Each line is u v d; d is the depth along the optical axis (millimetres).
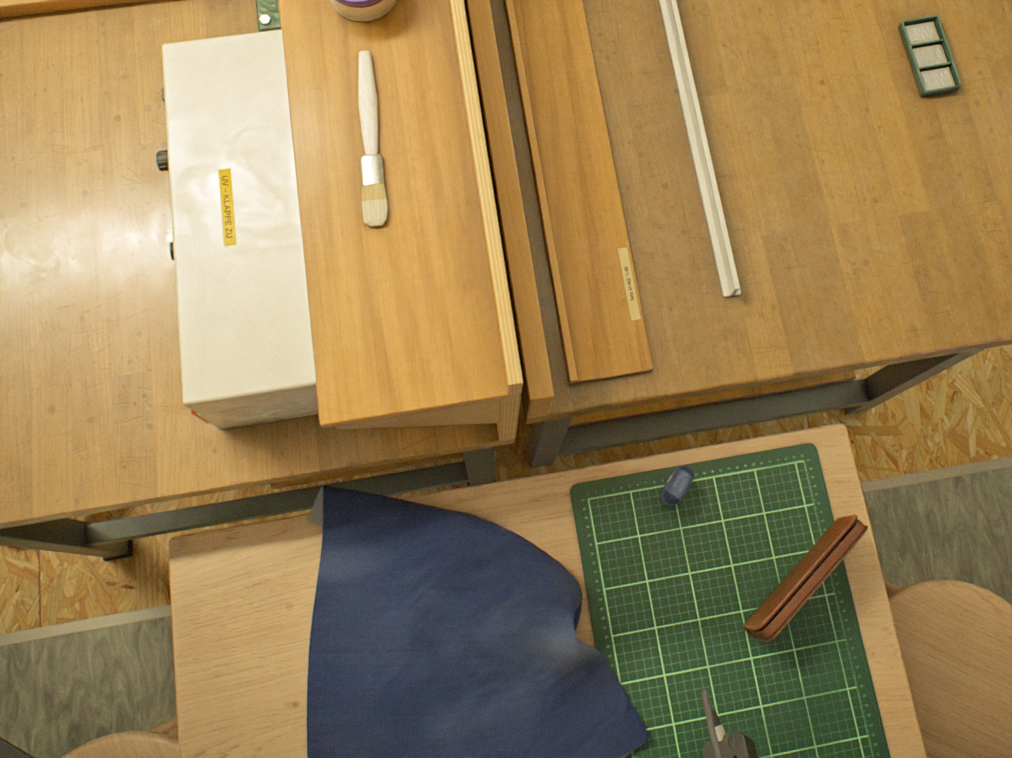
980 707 1624
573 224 1391
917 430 2197
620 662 1341
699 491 1411
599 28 1495
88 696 1960
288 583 1350
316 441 1290
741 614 1366
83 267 1340
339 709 1307
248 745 1291
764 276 1396
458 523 1360
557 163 1416
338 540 1365
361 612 1343
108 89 1415
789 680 1345
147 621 2004
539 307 1236
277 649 1326
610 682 1318
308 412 1280
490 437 1303
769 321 1378
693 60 1488
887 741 1332
